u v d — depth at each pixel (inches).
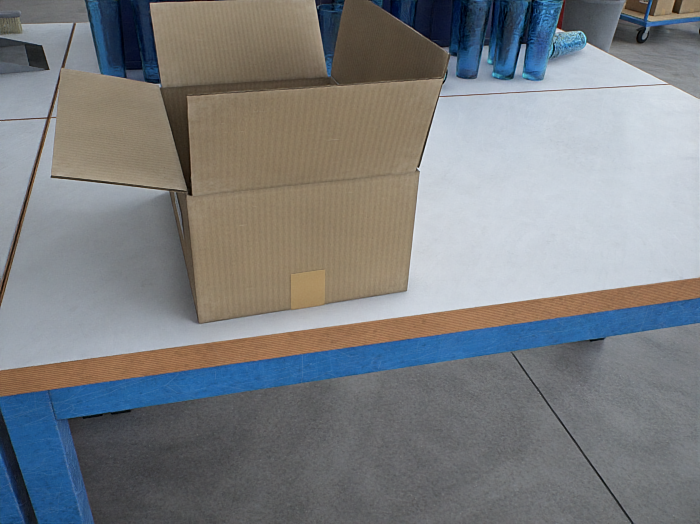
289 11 46.79
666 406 79.27
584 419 77.02
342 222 34.80
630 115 64.53
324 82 46.99
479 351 39.93
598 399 79.84
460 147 56.51
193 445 71.72
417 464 70.69
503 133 59.49
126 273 39.17
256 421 74.92
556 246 43.52
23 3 233.33
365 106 30.00
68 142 32.23
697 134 61.01
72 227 43.29
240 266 34.32
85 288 37.78
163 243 42.07
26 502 38.88
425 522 64.82
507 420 76.45
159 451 70.87
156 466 69.22
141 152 33.64
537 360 85.34
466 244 43.32
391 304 37.58
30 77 67.35
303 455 71.13
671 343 89.21
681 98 69.33
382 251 36.59
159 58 44.00
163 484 67.39
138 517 64.11
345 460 70.78
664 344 88.98
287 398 78.08
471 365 84.08
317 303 37.07
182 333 34.80
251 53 45.67
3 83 65.58
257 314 36.26
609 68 77.34
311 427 74.47
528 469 70.67
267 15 46.35
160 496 66.19
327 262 35.85
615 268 41.57
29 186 47.90
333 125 30.36
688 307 42.62
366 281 37.34
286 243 34.41
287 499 66.44
